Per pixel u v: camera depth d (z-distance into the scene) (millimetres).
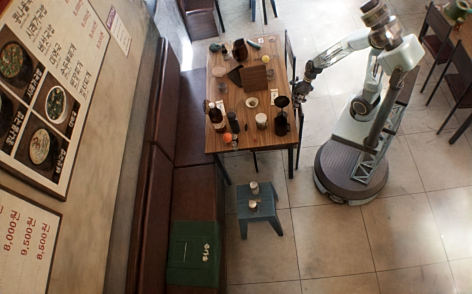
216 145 2100
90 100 1419
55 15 1193
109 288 1386
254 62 2456
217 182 2478
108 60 1676
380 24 1025
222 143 2099
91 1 1535
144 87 2155
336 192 2252
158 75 2333
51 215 1060
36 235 969
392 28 1006
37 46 1074
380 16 1003
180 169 2368
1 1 890
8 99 916
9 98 921
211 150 2086
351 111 1784
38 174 1022
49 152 1095
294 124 2070
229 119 1959
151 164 1937
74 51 1320
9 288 812
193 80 2862
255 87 2245
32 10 1051
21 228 907
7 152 892
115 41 1784
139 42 2160
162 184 2038
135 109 1960
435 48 2519
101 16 1635
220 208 2464
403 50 1010
